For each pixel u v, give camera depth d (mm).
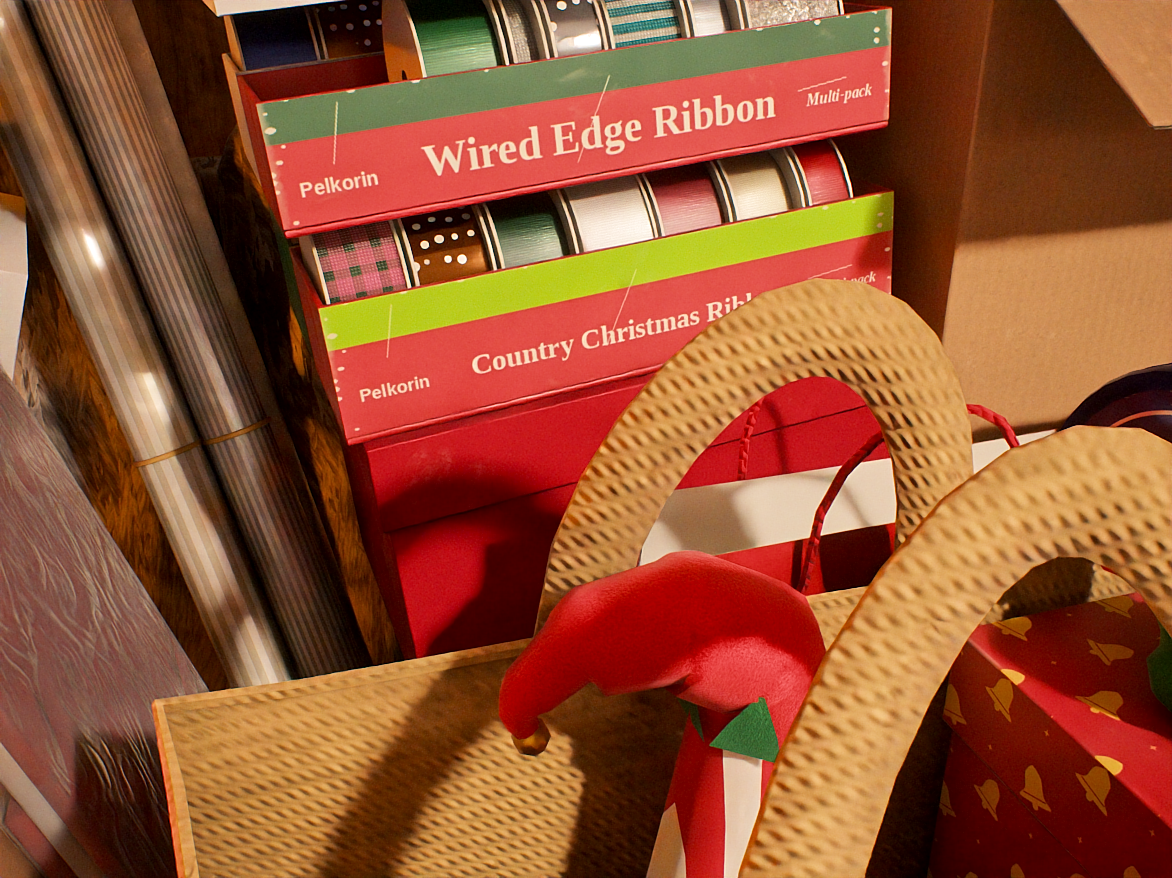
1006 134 534
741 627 330
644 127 494
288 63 543
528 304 505
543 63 466
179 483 641
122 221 623
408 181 466
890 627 234
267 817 384
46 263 687
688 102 496
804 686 343
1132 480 246
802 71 510
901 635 236
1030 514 241
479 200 481
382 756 386
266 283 749
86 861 402
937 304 574
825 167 552
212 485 655
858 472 504
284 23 543
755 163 557
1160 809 345
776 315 338
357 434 501
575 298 513
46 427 705
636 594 330
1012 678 406
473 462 518
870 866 496
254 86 520
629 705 406
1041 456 235
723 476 578
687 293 532
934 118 554
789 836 239
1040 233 566
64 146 608
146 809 450
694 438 355
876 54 520
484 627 563
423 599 543
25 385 697
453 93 458
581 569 374
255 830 385
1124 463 244
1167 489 250
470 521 534
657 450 354
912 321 358
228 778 372
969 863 453
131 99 617
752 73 502
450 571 542
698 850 373
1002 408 606
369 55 545
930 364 371
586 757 412
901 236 595
